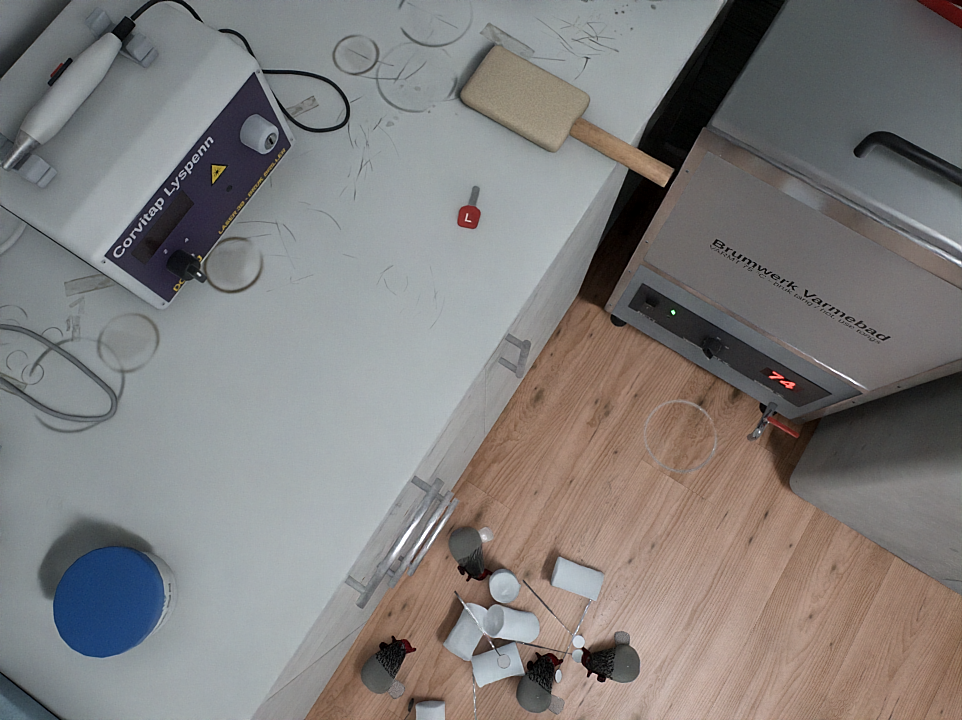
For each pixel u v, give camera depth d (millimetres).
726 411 1613
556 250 751
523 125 764
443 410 712
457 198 767
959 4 851
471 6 825
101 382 718
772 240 976
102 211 596
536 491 1577
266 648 661
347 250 754
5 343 735
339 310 739
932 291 875
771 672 1482
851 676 1478
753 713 1464
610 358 1647
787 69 842
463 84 800
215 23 824
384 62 808
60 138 612
